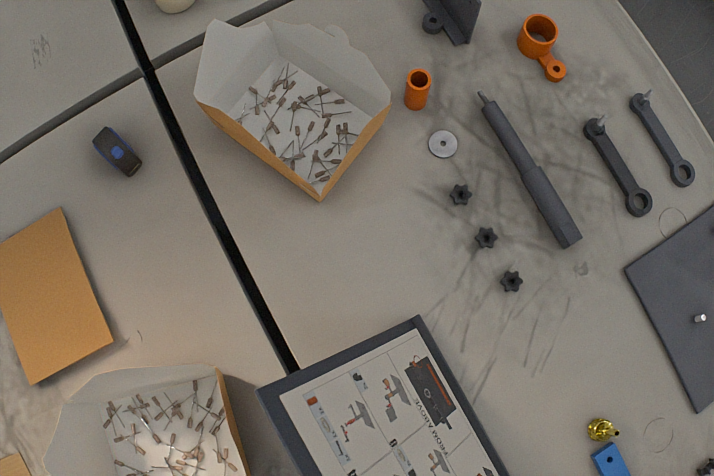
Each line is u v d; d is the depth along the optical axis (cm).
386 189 91.0
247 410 83.7
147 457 81.7
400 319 86.7
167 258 88.7
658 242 89.1
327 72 90.6
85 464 74.0
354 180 91.4
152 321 86.6
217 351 85.6
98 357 85.3
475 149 92.5
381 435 67.0
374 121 80.0
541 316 86.6
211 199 142.1
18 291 85.5
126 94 94.9
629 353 85.2
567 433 82.7
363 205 90.5
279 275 88.2
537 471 81.4
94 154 92.6
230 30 82.6
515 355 85.4
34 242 87.3
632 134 93.1
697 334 84.5
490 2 98.5
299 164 91.9
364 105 91.8
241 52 87.5
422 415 74.8
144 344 85.8
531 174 88.2
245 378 84.8
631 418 82.9
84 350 83.6
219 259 88.7
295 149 92.5
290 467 81.9
